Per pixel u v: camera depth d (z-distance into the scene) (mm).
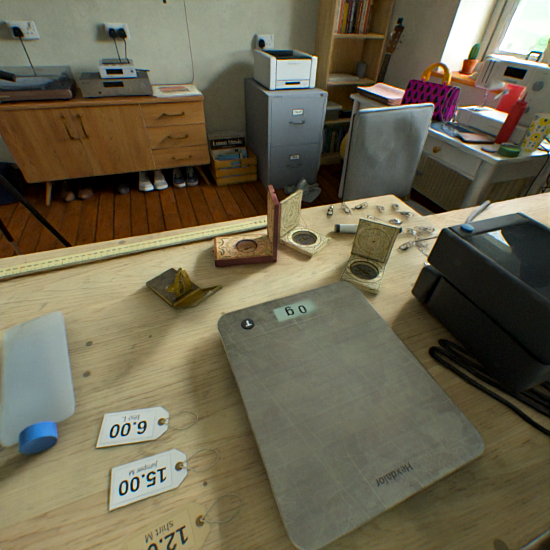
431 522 276
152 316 437
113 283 483
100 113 1975
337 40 2544
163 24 2125
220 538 262
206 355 394
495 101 1797
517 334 335
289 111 2209
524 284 321
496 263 347
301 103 2202
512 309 334
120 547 255
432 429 312
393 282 510
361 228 508
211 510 276
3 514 268
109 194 2427
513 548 265
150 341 406
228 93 2551
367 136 1239
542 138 1291
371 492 270
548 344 307
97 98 1976
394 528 271
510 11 1892
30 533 260
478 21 1976
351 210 681
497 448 324
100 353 390
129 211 2253
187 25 2161
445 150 1504
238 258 516
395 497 268
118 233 2044
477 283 367
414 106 1274
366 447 297
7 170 2155
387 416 320
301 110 2233
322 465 284
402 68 2378
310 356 371
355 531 269
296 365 361
